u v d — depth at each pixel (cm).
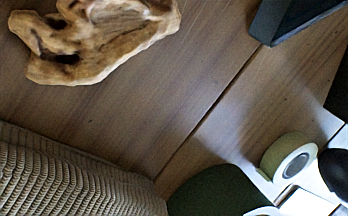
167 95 20.4
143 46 14.9
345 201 33.2
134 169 22.8
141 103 19.7
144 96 19.5
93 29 13.5
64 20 13.2
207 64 20.6
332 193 34.9
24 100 15.9
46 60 13.9
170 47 18.4
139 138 21.3
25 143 15.6
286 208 40.4
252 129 27.4
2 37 13.8
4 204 13.9
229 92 23.2
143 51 17.7
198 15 18.1
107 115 18.9
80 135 18.8
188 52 19.3
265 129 28.4
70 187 15.7
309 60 25.9
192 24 18.3
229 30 19.9
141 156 22.4
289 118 29.4
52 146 16.9
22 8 13.6
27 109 16.2
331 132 35.4
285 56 24.1
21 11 12.5
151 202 20.6
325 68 27.7
